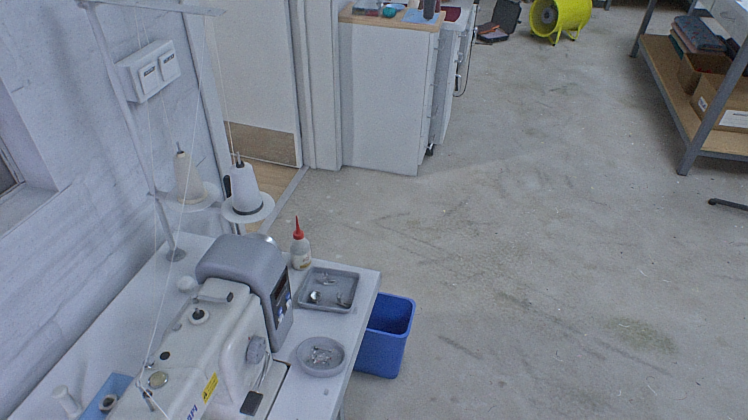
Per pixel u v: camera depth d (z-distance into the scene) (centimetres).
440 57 253.5
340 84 251.3
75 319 101.7
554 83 377.2
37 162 88.1
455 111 338.2
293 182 268.3
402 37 227.7
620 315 200.8
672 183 275.1
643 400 171.6
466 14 253.1
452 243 232.6
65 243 95.5
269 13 224.9
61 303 97.4
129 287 110.1
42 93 84.9
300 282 112.2
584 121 330.2
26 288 88.7
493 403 169.3
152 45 107.6
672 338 192.5
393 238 234.6
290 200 256.2
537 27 447.0
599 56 421.9
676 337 192.9
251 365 83.1
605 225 245.4
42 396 89.5
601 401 170.9
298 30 230.8
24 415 86.7
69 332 100.8
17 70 79.7
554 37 457.1
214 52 247.4
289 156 274.7
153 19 108.5
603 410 168.3
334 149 269.0
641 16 509.8
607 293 210.0
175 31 116.7
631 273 219.6
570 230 241.8
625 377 178.5
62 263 95.6
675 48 377.5
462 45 370.9
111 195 105.5
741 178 280.3
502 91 364.5
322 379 93.0
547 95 360.5
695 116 296.3
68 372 93.3
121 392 90.2
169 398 65.3
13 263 85.2
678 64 359.4
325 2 219.2
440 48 231.6
